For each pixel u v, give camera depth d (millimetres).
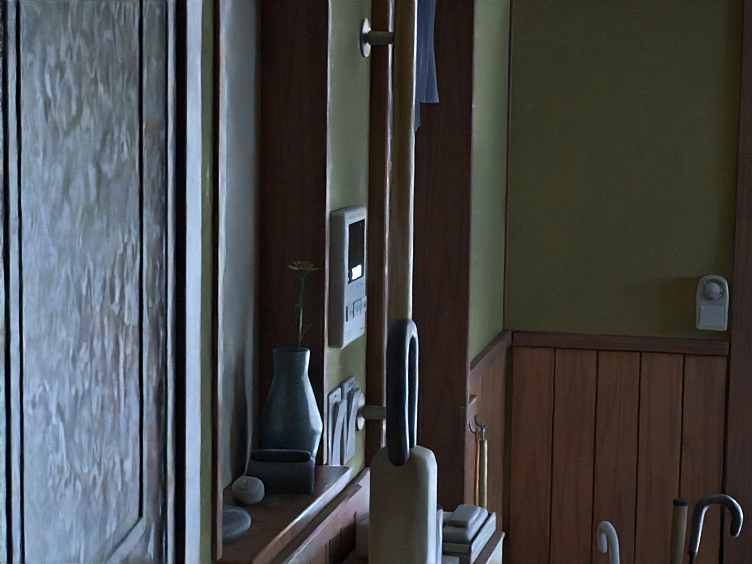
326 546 2587
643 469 4283
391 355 2275
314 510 2356
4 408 1251
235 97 2401
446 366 3669
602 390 4282
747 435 4219
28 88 1286
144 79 1693
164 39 1803
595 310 4274
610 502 4308
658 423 4264
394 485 2319
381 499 2326
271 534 2193
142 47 1686
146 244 1720
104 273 1545
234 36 2385
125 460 1650
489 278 4084
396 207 2743
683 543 4180
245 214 2468
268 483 2379
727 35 4142
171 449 1873
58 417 1395
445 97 3608
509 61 4243
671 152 4197
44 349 1348
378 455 2335
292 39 2502
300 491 2386
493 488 4207
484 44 3881
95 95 1496
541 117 4249
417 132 3628
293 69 2507
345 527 2703
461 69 3596
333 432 2598
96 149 1504
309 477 2376
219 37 2005
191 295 1885
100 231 1526
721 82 4157
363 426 2844
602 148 4228
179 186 1857
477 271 3910
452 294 3650
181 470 1891
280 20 2503
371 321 2838
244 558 2087
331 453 2600
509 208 4288
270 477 2376
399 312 2759
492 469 4179
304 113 2511
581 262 4268
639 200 4224
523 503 4351
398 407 2285
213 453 2060
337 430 2612
